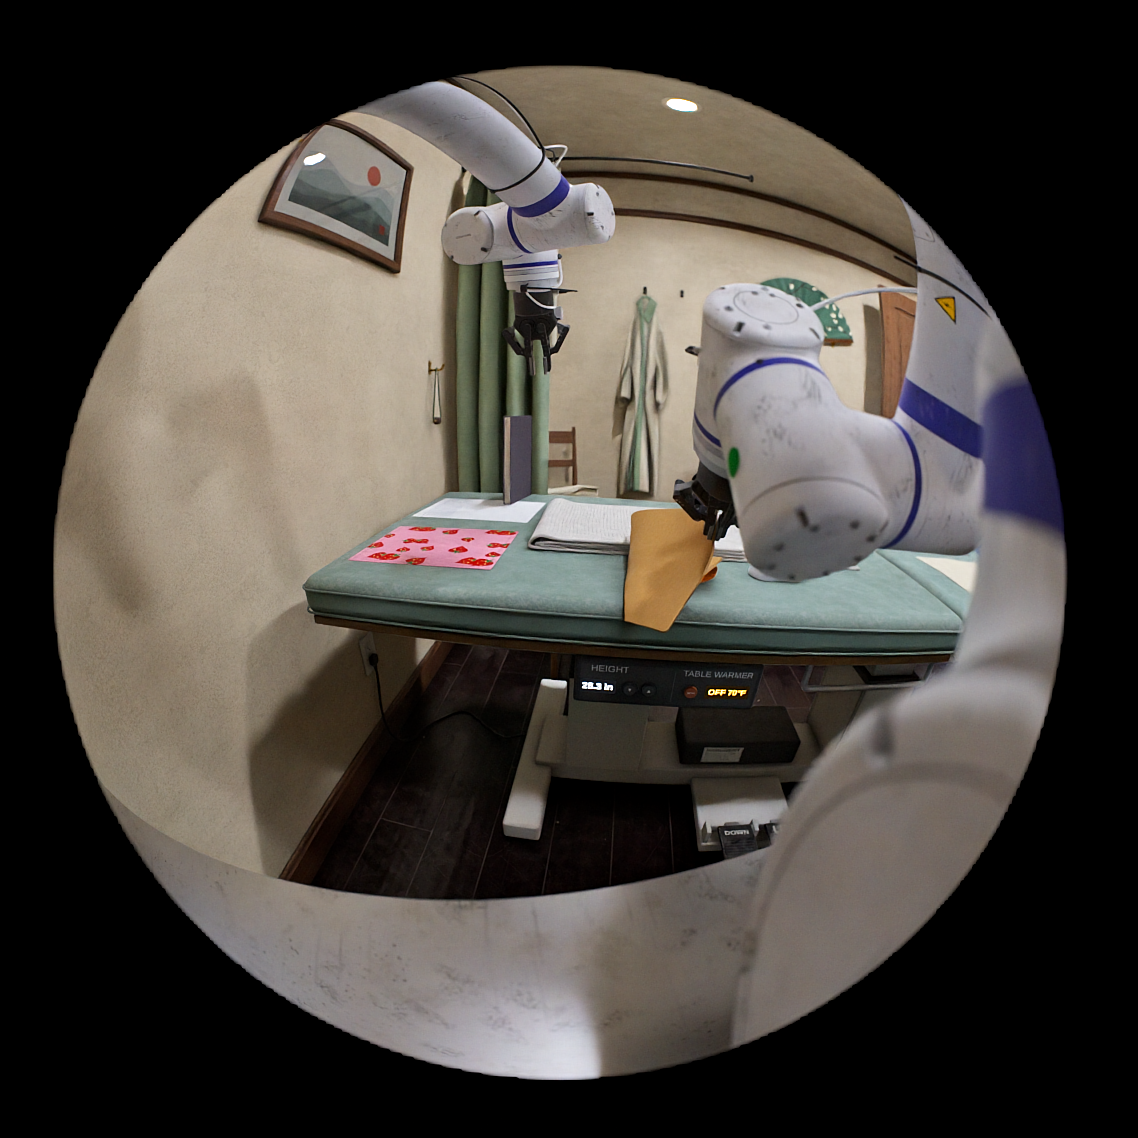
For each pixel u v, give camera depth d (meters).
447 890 0.792
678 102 0.853
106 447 0.288
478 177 0.349
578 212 0.422
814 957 0.055
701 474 0.443
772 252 1.911
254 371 0.589
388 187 0.776
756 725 1.077
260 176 0.310
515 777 1.055
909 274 1.680
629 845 0.939
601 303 2.208
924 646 0.558
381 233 0.843
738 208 1.817
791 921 0.073
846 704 0.967
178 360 0.397
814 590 0.658
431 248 1.162
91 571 0.288
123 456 0.333
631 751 1.021
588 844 0.945
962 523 0.218
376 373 1.026
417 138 0.774
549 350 0.761
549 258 0.618
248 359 0.564
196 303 0.383
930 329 0.171
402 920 0.208
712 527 0.537
